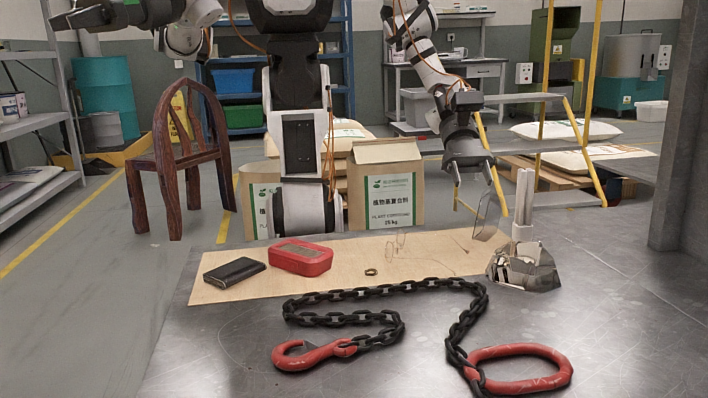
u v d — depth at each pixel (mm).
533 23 6235
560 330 741
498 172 4027
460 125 1213
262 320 803
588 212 1229
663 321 753
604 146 3638
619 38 6259
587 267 938
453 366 669
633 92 6317
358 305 836
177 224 2861
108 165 4825
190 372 680
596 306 802
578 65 6178
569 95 6155
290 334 760
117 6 802
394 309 819
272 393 632
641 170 2815
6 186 3250
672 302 804
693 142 931
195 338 760
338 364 684
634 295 831
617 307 797
